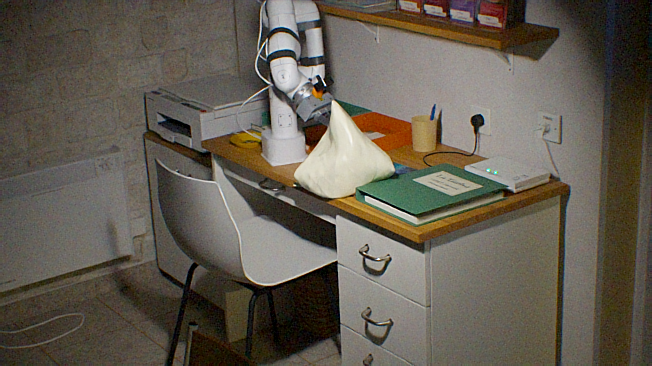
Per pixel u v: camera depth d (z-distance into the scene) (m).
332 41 3.831
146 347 3.851
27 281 3.981
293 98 3.123
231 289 3.797
